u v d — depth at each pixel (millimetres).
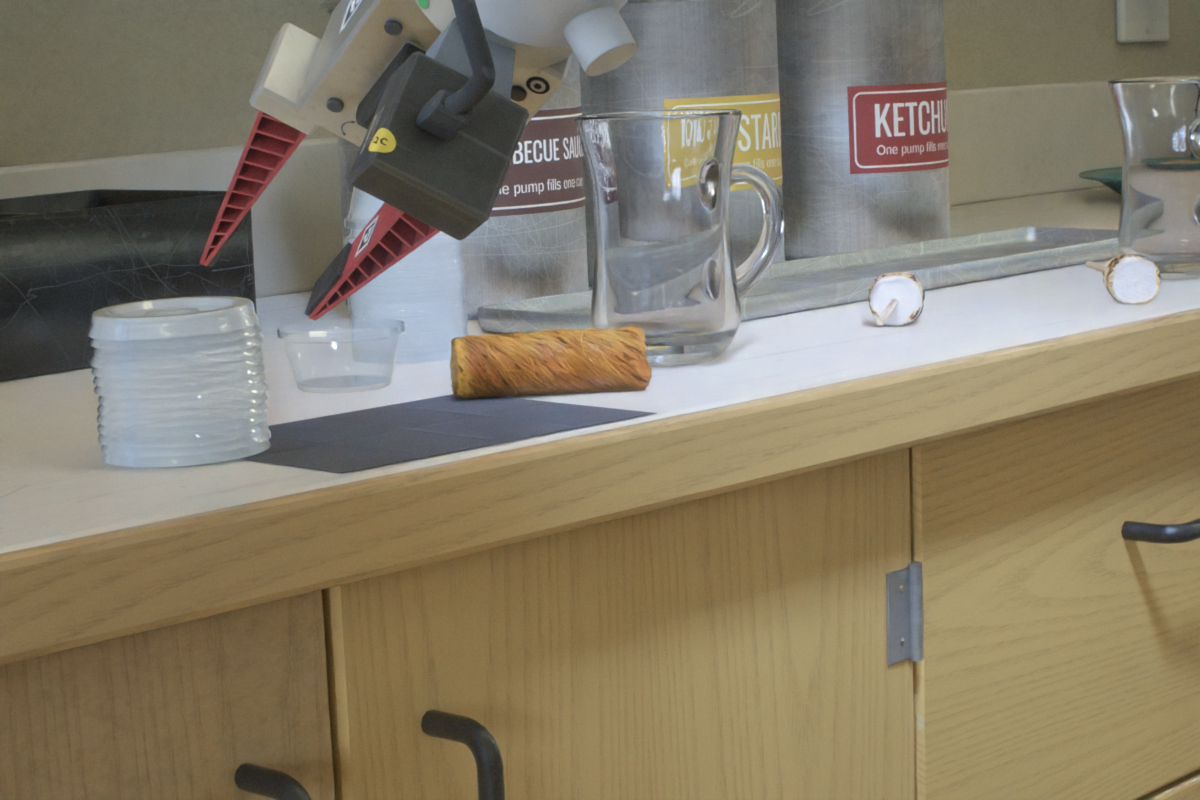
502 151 824
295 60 928
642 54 1667
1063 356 1364
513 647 1128
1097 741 1482
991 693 1398
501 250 1548
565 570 1148
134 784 983
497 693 1123
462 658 1106
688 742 1217
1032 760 1433
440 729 1083
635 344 1225
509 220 1548
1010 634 1407
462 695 1108
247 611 1019
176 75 1696
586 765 1167
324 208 1772
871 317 1489
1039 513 1419
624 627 1179
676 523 1200
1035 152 2388
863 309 1530
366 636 1065
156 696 988
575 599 1154
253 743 1025
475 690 1113
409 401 1224
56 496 1010
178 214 1436
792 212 1833
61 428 1188
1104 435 1462
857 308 1536
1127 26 2509
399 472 1038
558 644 1148
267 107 922
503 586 1121
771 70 1711
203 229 1449
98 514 968
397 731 1082
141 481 1037
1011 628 1407
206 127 1717
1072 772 1465
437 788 1101
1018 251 1811
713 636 1225
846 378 1252
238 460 1079
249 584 974
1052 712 1444
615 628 1175
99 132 1654
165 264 1432
